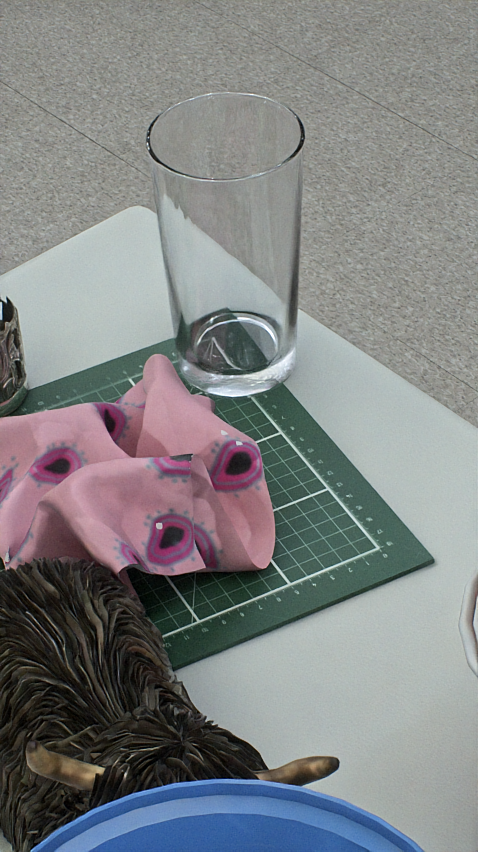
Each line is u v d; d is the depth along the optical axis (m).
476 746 1.007
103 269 1.285
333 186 2.609
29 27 2.908
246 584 1.085
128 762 0.841
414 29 2.865
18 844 0.939
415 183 2.607
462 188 2.596
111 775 0.840
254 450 1.093
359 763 1.002
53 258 1.295
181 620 1.069
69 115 2.745
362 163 2.642
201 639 1.059
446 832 0.971
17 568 0.984
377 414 1.181
